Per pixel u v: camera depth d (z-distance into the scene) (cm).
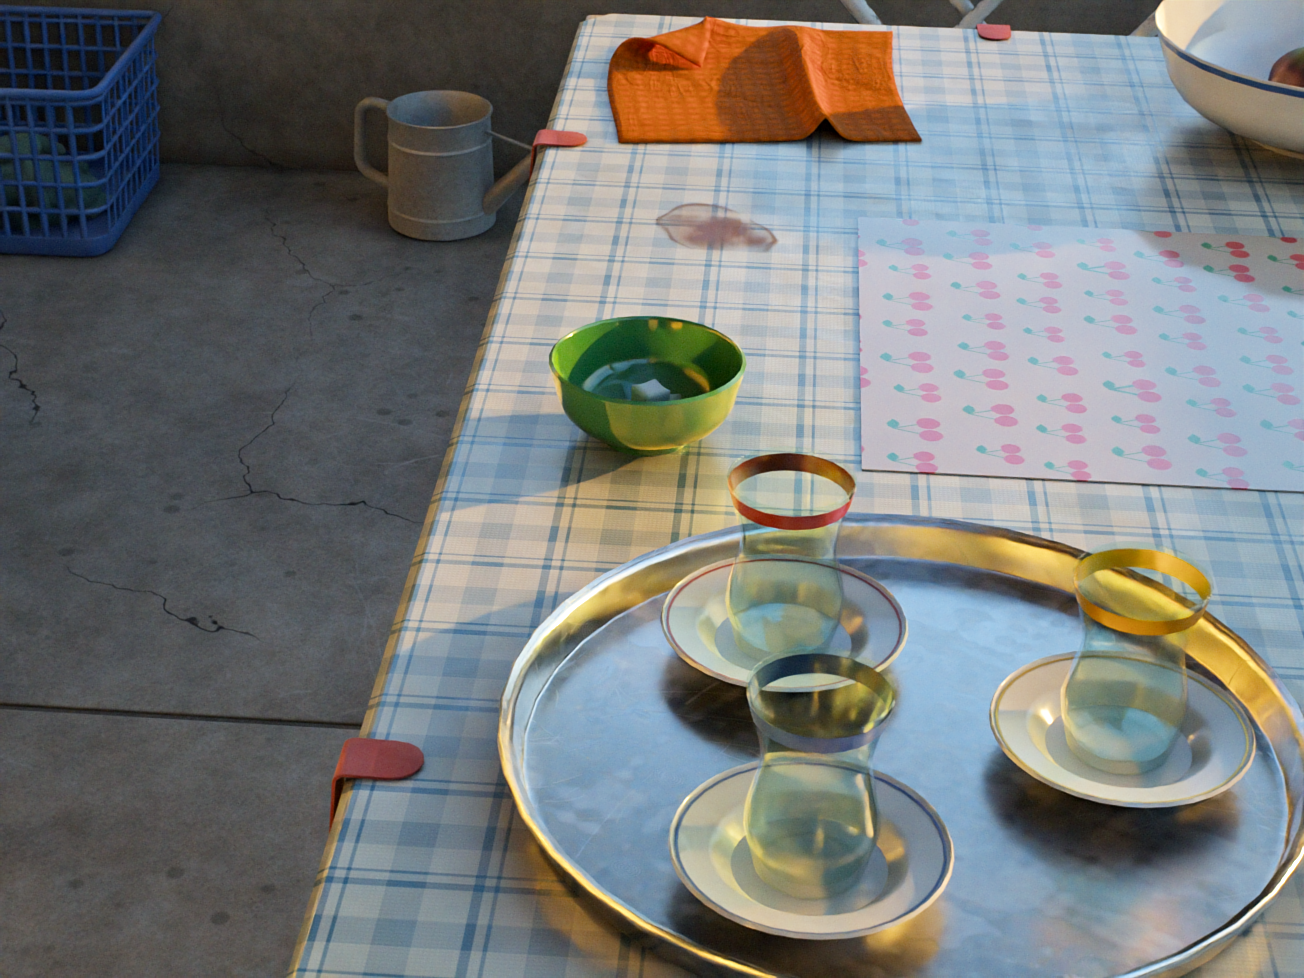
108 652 235.5
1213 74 154.2
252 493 264.2
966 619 107.2
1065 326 135.2
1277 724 98.8
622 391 124.4
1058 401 126.9
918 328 134.5
